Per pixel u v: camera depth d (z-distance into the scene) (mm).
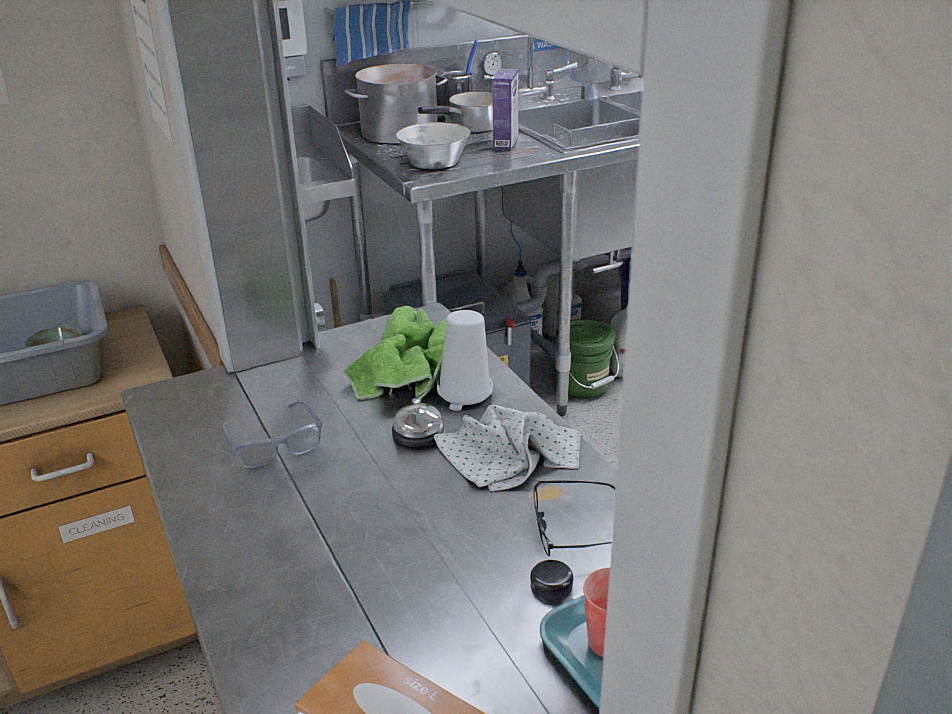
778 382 357
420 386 1585
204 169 1483
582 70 3327
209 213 1519
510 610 1162
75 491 1925
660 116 359
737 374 372
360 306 3284
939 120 265
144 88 1867
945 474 281
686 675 460
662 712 482
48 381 1886
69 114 2005
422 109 2742
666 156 362
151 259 2235
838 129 299
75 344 1843
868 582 339
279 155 1577
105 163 2086
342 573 1227
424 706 964
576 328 3242
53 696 2174
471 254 3503
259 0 1448
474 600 1178
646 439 429
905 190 282
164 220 2120
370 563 1240
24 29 1891
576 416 3144
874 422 317
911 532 314
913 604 305
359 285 3235
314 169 2892
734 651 431
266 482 1396
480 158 2692
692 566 421
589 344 3144
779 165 328
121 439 1920
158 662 2260
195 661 2261
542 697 1046
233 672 1085
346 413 1552
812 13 297
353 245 3258
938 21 257
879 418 315
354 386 1615
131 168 2117
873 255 299
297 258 1679
